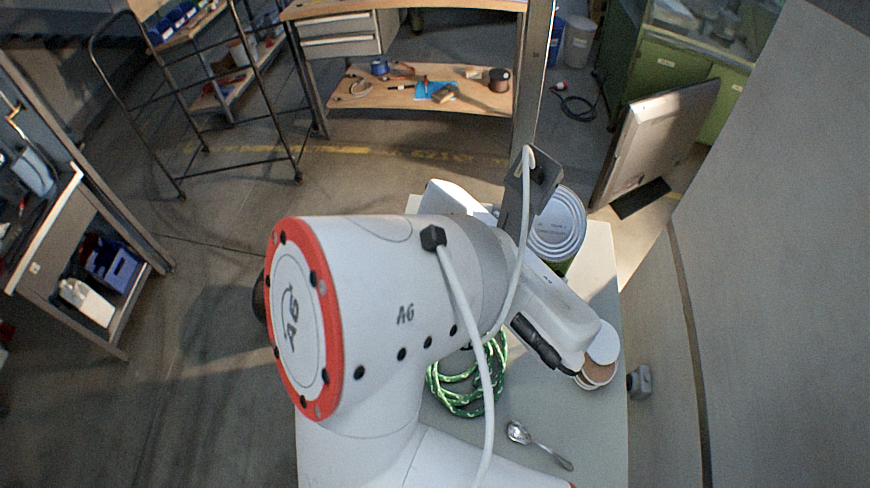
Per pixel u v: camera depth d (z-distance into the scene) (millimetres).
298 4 1511
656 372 672
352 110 2419
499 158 2032
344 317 110
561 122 2196
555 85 2378
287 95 2670
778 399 295
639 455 674
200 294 1686
